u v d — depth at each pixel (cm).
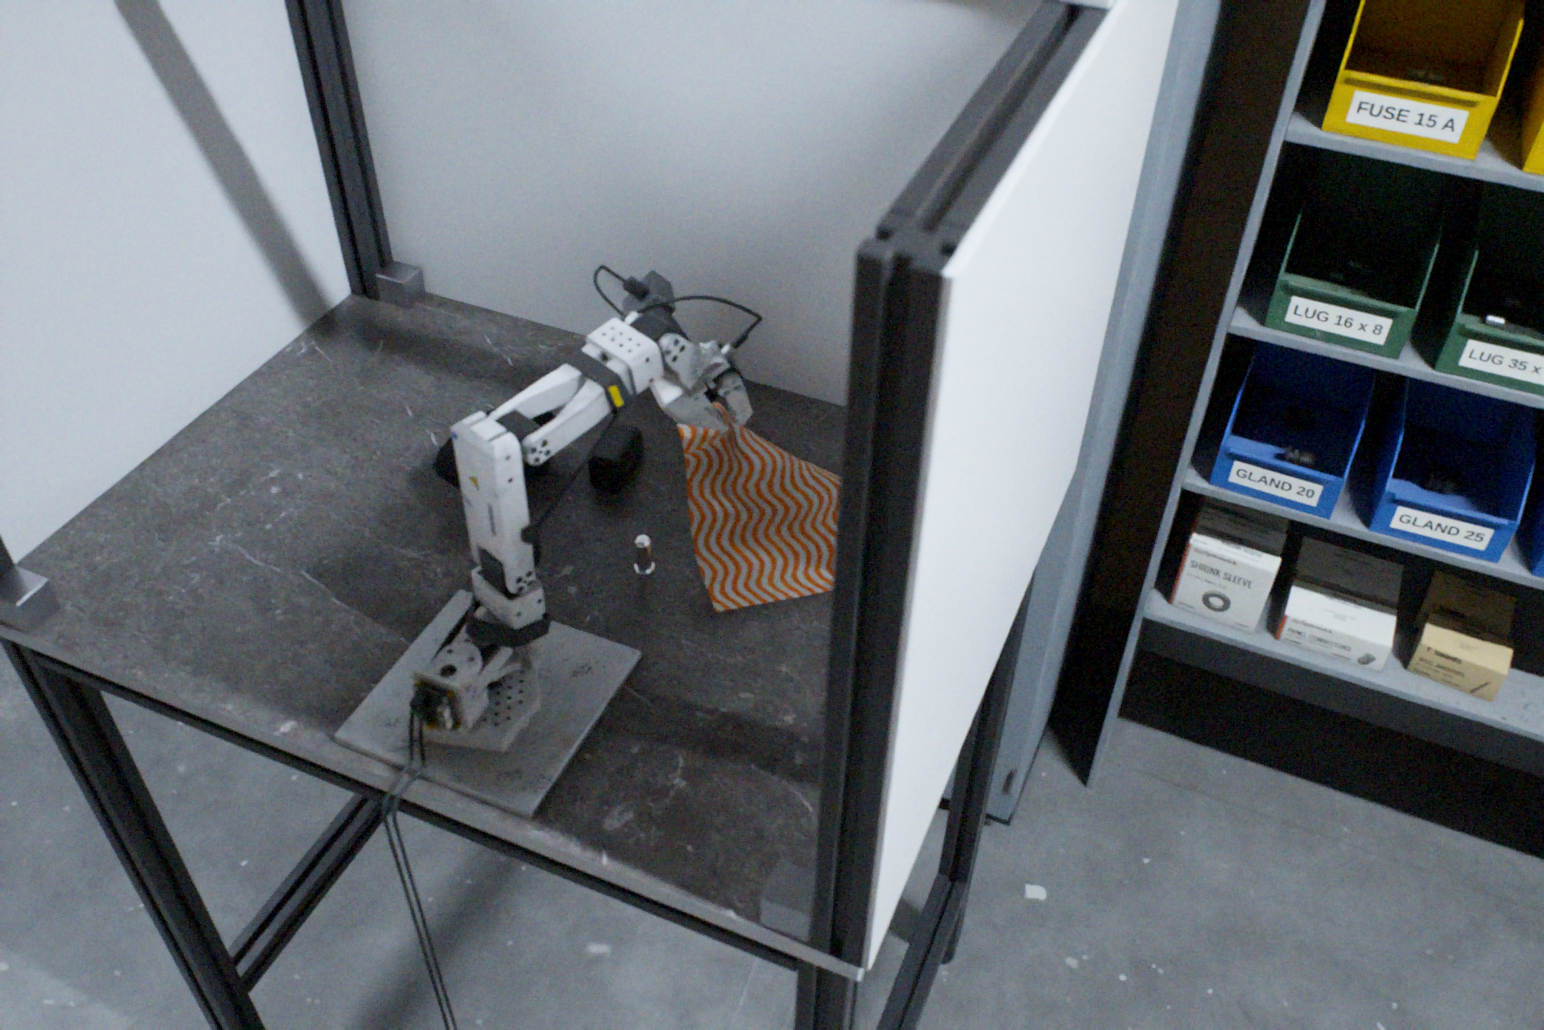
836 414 140.8
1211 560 180.8
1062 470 122.5
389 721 108.1
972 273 58.6
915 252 57.1
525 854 105.6
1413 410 178.8
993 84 69.7
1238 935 197.0
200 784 213.9
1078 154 77.6
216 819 209.0
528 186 140.7
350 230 150.7
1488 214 159.5
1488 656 175.1
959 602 83.8
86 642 115.1
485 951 193.0
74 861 202.9
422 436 136.9
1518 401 146.9
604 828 101.9
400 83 139.1
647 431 138.1
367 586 120.7
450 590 120.5
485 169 141.6
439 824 108.5
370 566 122.6
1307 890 202.9
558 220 141.9
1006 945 195.2
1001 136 65.3
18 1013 184.8
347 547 124.5
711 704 111.2
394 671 112.1
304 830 207.8
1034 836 209.3
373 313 153.4
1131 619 244.7
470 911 197.8
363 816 183.7
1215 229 193.7
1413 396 177.6
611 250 141.5
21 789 212.5
